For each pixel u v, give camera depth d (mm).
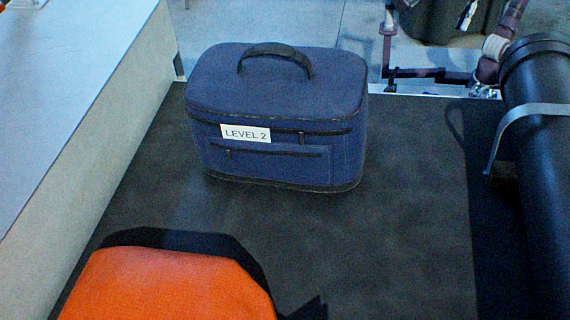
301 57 877
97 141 944
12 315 760
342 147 873
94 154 938
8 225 738
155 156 1073
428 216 911
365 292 821
